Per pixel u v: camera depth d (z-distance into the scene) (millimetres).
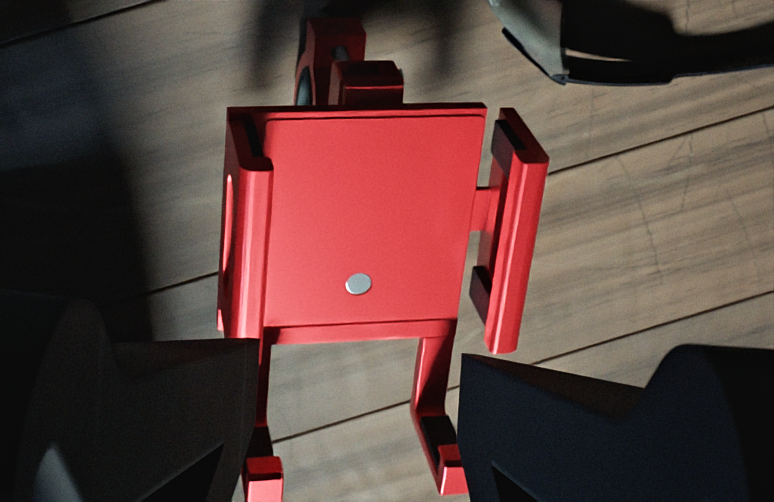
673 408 73
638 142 421
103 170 395
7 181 392
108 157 394
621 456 81
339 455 460
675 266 446
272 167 288
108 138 391
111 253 409
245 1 378
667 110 418
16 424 65
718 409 66
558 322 449
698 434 69
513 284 311
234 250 298
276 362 438
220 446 120
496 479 116
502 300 313
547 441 99
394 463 466
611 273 443
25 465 66
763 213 442
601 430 86
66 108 384
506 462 112
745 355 68
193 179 402
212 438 115
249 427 134
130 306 418
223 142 397
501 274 311
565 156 419
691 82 414
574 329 451
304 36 386
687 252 444
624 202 431
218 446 118
